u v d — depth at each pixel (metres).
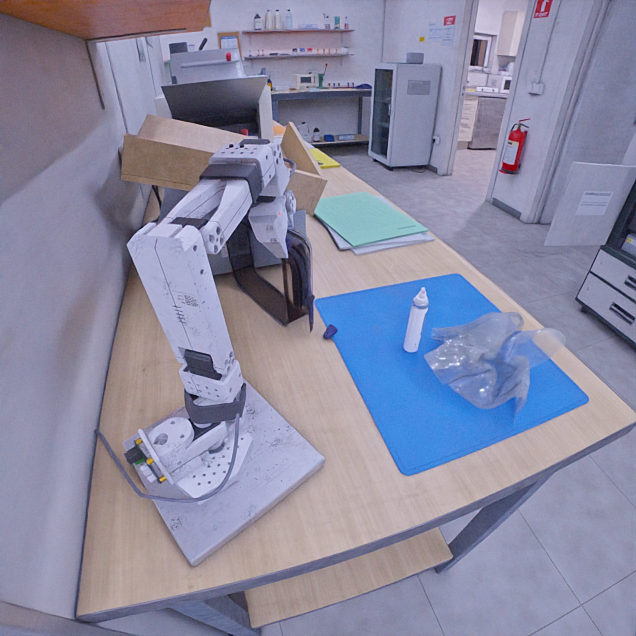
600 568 0.924
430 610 0.892
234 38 3.967
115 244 0.673
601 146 2.574
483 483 0.357
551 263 2.425
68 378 0.382
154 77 1.693
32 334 0.321
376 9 4.138
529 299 2.075
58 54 0.461
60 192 0.436
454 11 3.044
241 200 0.285
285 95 4.028
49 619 0.231
